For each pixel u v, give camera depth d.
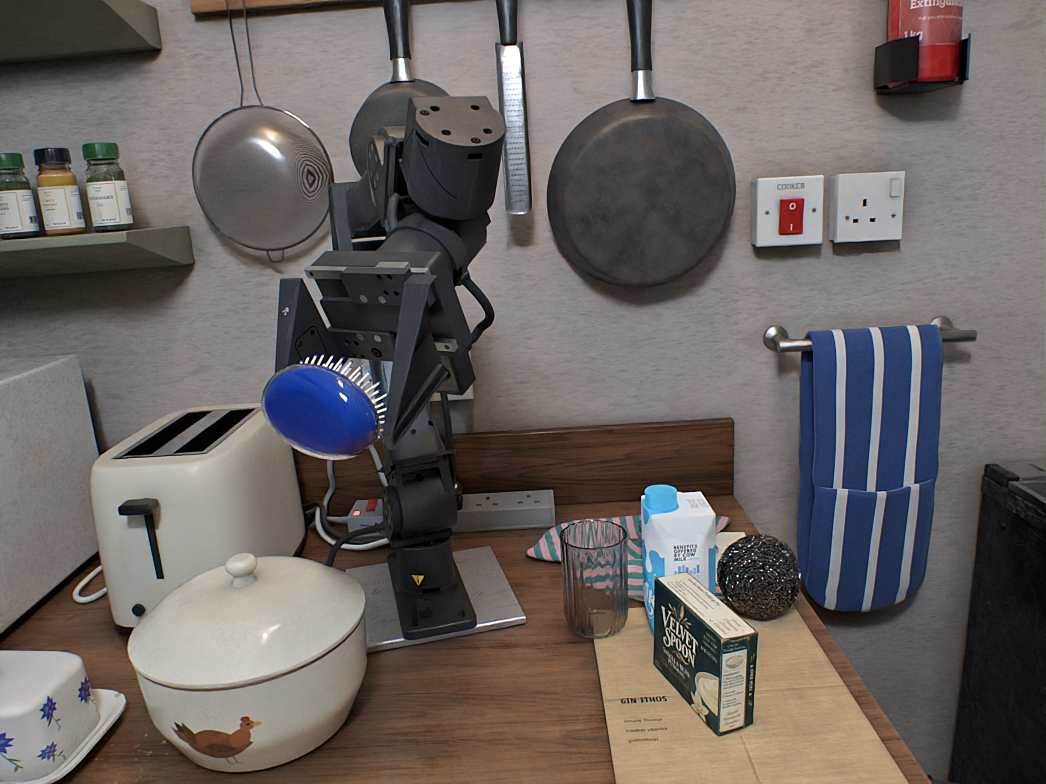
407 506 0.772
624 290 1.034
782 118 0.978
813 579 1.053
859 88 0.968
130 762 0.618
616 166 0.907
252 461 0.842
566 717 0.646
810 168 0.993
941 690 1.194
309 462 1.076
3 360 0.964
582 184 0.915
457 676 0.712
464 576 0.882
